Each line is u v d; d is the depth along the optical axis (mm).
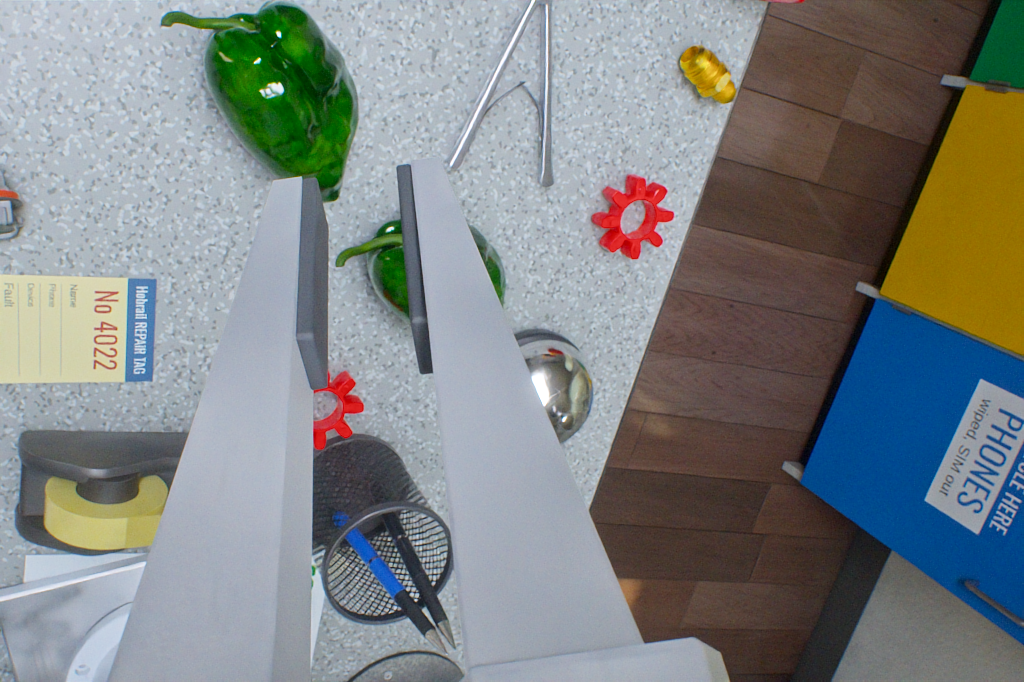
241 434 94
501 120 603
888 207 1956
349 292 610
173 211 554
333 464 649
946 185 1820
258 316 108
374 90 568
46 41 499
